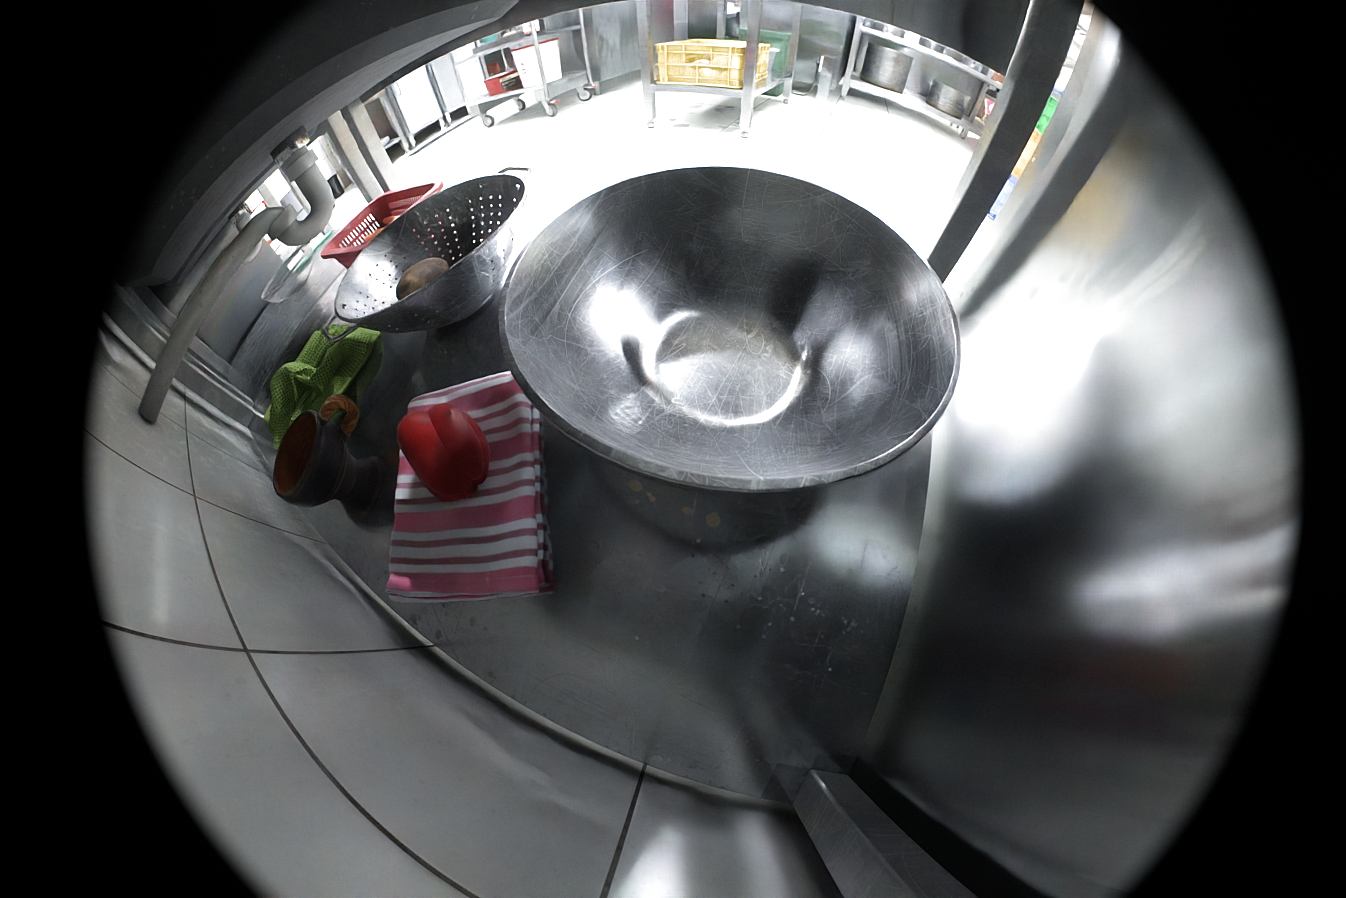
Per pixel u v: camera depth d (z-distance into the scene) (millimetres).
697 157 958
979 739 134
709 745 231
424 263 347
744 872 130
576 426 183
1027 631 142
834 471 171
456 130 1500
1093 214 107
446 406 254
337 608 213
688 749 230
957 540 258
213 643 55
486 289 336
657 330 363
